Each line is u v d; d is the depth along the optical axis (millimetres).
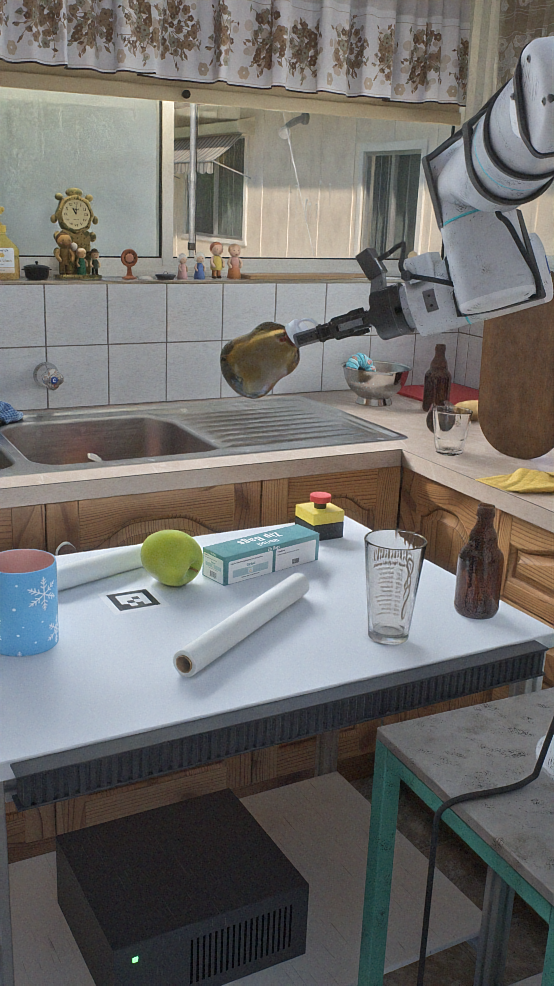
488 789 1084
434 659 1343
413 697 1297
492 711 1269
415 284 1359
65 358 2352
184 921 1434
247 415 2415
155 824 1652
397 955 1566
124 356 2420
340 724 1249
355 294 2678
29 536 1798
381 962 1309
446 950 1892
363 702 1255
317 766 2071
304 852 1805
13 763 1067
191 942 1436
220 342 2530
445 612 1500
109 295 2359
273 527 1860
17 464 1887
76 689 1225
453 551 2020
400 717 2272
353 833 1865
